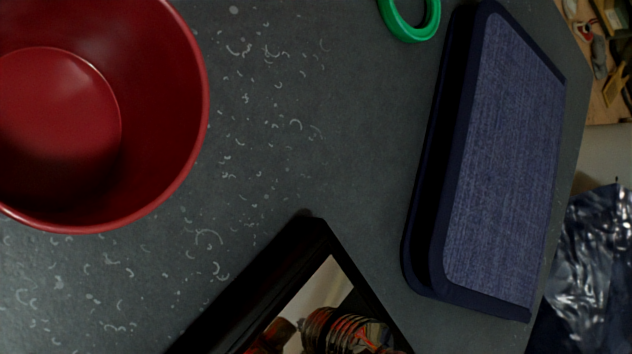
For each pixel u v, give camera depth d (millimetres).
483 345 423
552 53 508
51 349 208
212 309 255
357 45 324
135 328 234
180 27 148
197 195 255
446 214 337
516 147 399
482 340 421
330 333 264
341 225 316
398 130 349
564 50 529
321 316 264
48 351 207
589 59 2469
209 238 260
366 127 329
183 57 157
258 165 278
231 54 266
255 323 243
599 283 1276
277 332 247
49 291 208
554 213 506
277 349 247
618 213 1283
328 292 267
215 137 261
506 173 388
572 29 2333
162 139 178
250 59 274
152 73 181
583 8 2452
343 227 317
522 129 405
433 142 366
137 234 235
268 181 282
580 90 556
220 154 263
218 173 263
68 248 214
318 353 264
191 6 251
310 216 301
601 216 1294
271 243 284
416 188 356
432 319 375
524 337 471
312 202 302
